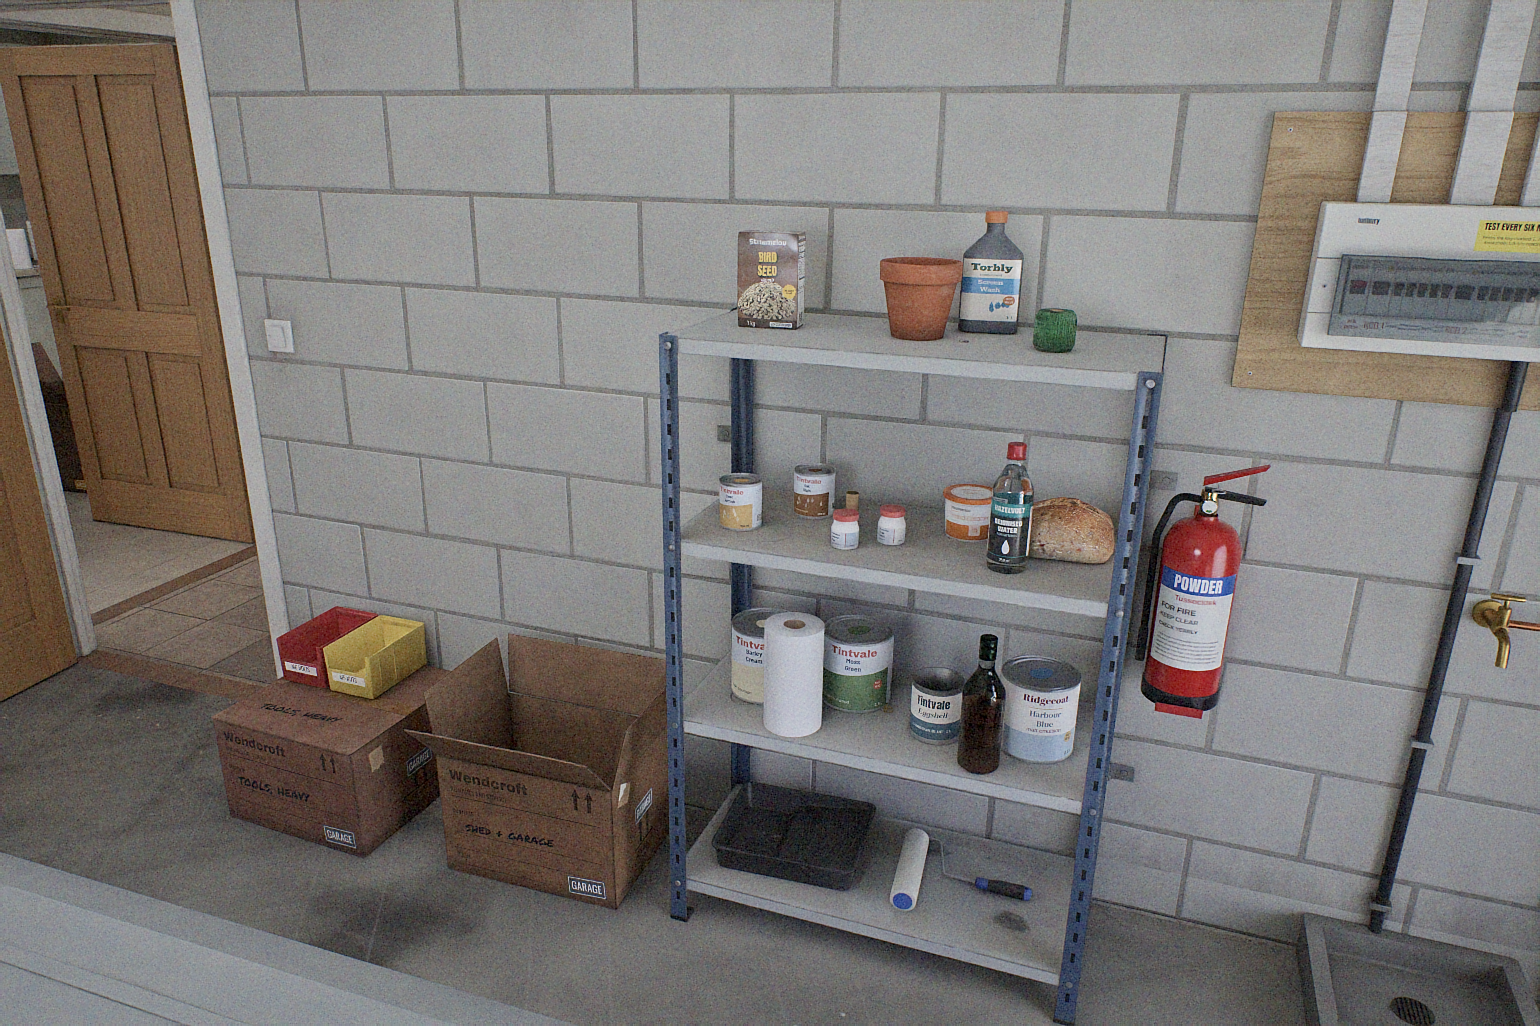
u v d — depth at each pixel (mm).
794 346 1951
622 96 2355
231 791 2811
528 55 2400
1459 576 2045
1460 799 2199
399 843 2745
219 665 3660
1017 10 2029
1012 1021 2209
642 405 2579
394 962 2348
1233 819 2382
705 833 2600
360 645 2975
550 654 2762
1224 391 2110
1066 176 2090
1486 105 1801
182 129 4163
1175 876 2475
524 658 2790
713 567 2651
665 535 2169
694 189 2364
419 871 2641
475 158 2529
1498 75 1783
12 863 1457
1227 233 2023
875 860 2509
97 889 1408
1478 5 1786
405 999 1220
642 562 2720
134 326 4558
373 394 2854
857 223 2262
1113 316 2140
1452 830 2222
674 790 2369
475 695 2689
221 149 2778
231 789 2808
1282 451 2108
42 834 2765
